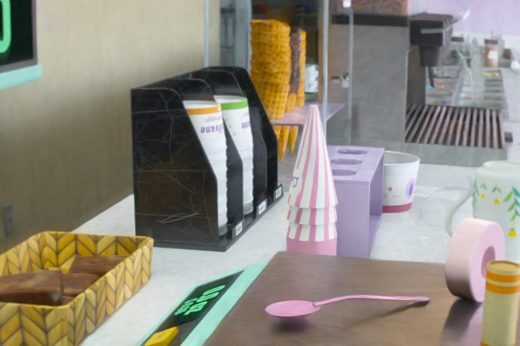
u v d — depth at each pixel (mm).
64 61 3483
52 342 860
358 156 1252
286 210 1391
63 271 1091
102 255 1061
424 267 869
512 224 1113
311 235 1065
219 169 1194
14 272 1028
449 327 723
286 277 838
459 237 752
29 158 3301
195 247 1189
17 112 3167
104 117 3935
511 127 2240
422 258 1163
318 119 1039
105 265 1026
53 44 3370
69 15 3469
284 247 1205
